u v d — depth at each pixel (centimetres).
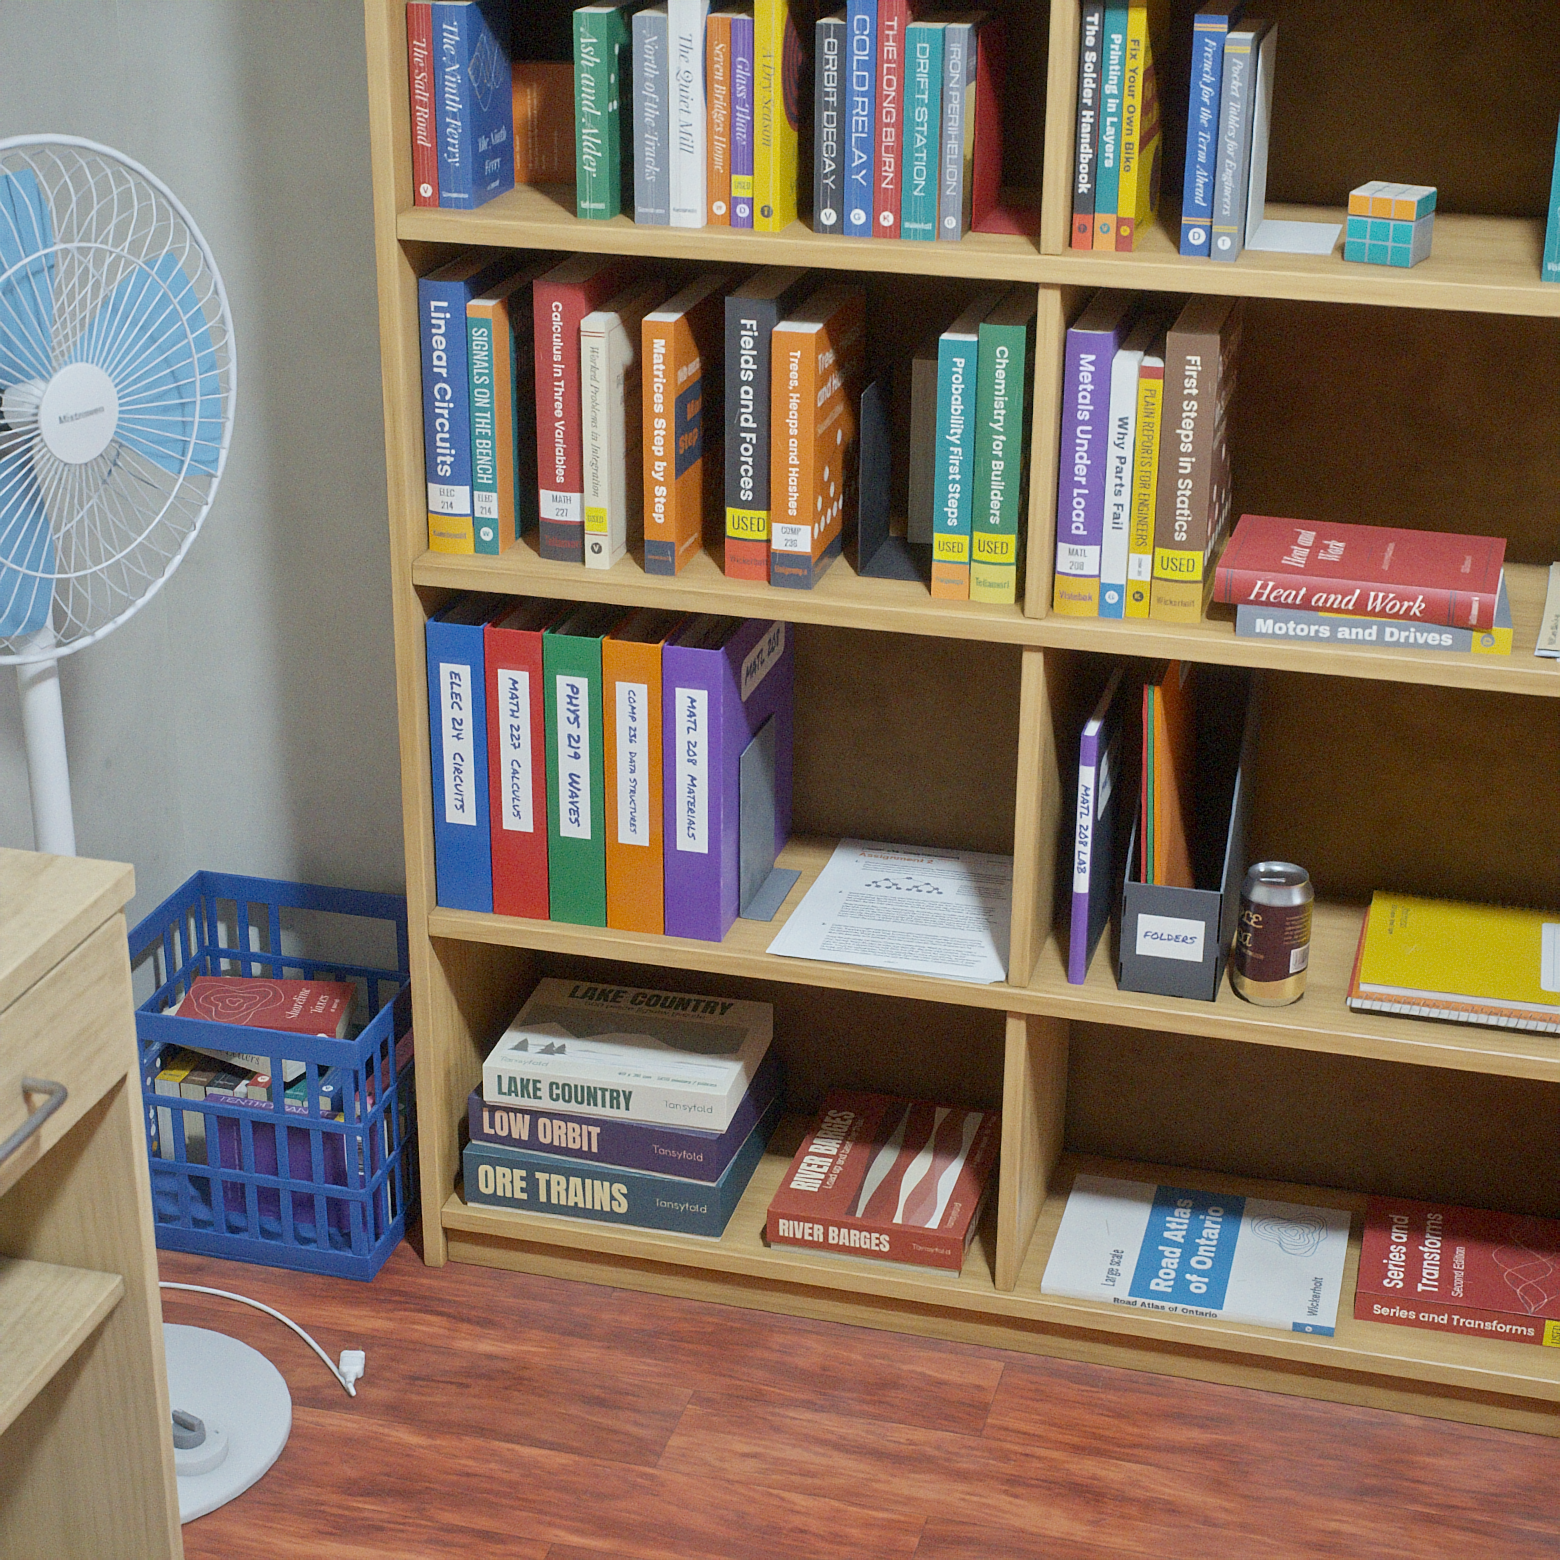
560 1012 290.2
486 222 244.8
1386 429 260.3
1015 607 248.9
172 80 281.4
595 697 261.8
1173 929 255.8
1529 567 260.4
